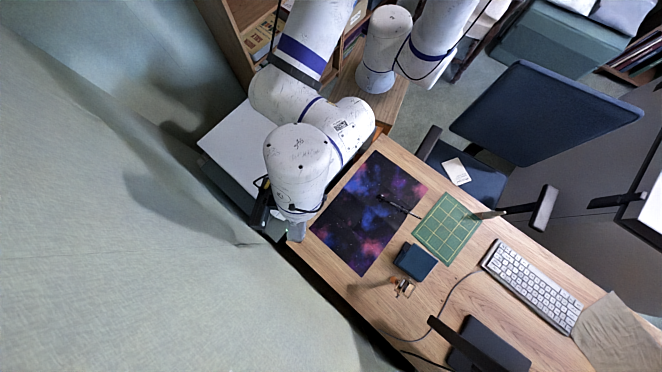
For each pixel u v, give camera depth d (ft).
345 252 2.581
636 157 2.794
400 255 2.476
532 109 2.708
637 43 5.336
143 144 2.254
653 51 5.259
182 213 1.524
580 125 2.535
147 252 0.914
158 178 1.748
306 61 1.198
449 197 2.761
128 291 0.694
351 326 2.438
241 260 1.618
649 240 2.361
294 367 1.015
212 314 0.896
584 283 2.451
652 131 2.878
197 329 0.774
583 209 2.878
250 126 2.596
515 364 2.195
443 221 2.671
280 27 3.855
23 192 0.711
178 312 0.773
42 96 1.416
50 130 1.145
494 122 3.105
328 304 2.482
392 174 2.870
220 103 4.794
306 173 0.877
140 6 2.787
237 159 2.468
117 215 0.970
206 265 1.183
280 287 1.763
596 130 2.492
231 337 0.868
